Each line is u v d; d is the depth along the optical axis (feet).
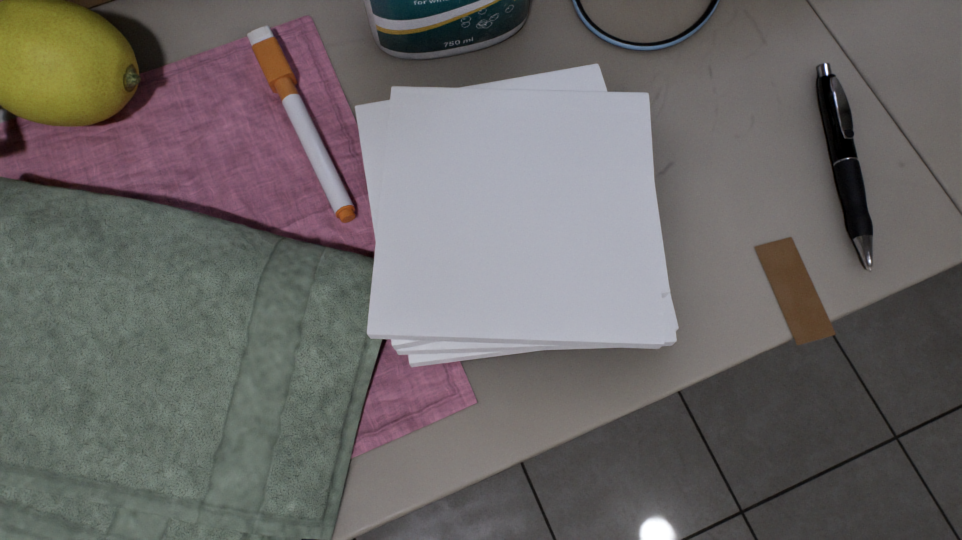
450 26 1.330
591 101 1.244
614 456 3.997
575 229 1.152
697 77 1.416
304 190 1.337
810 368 4.153
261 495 1.052
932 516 3.869
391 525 3.887
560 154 1.205
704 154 1.357
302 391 1.102
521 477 3.965
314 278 1.157
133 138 1.378
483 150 1.210
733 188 1.332
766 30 1.452
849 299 1.255
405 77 1.424
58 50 1.194
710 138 1.369
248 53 1.445
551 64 1.431
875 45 1.437
